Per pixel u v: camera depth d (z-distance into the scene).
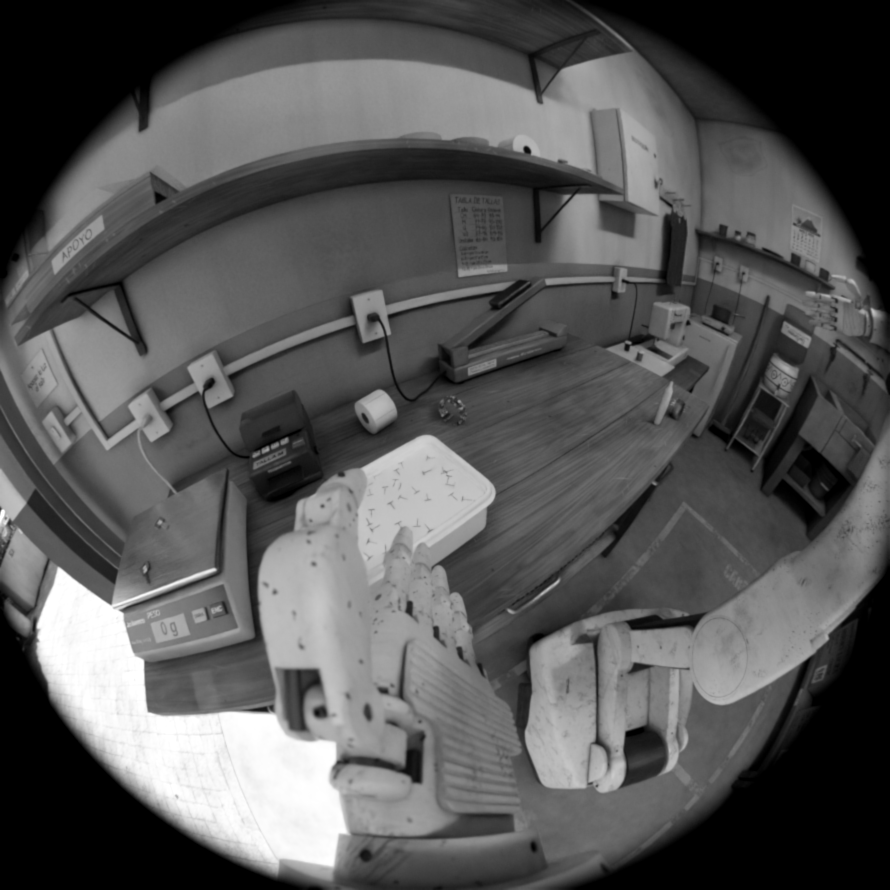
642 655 0.380
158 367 0.394
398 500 0.343
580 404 0.580
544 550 0.341
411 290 0.616
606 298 0.957
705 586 0.816
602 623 0.644
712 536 0.991
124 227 0.119
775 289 0.717
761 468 1.179
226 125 0.177
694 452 1.466
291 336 0.537
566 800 0.317
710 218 0.908
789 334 0.658
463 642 0.129
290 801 0.318
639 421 0.512
